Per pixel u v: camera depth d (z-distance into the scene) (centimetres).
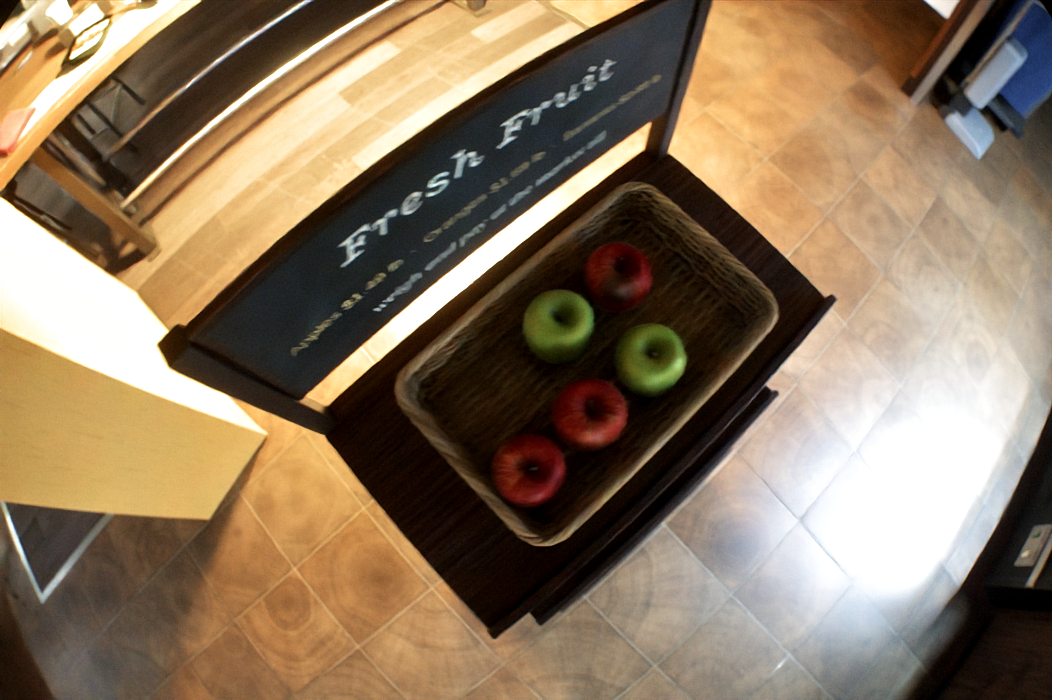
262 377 42.7
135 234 173.5
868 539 153.5
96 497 101.6
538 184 52.5
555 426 55.4
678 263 64.5
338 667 147.5
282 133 200.7
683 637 148.5
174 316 180.1
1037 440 158.2
